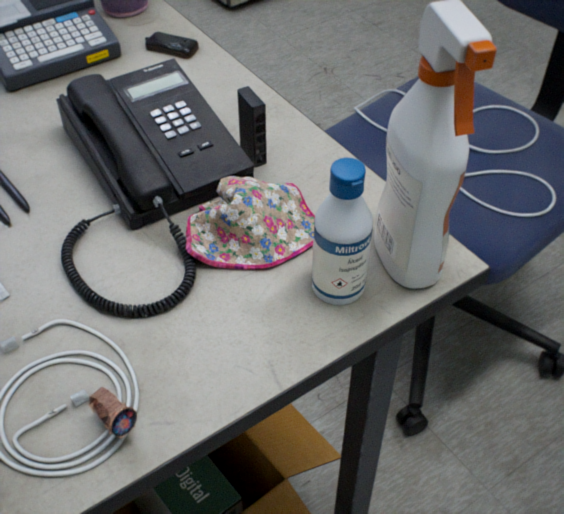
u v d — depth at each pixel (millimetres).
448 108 594
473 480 1377
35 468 599
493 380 1524
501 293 1681
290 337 684
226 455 1290
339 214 635
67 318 703
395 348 850
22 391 649
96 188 828
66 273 733
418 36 2428
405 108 620
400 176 648
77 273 730
